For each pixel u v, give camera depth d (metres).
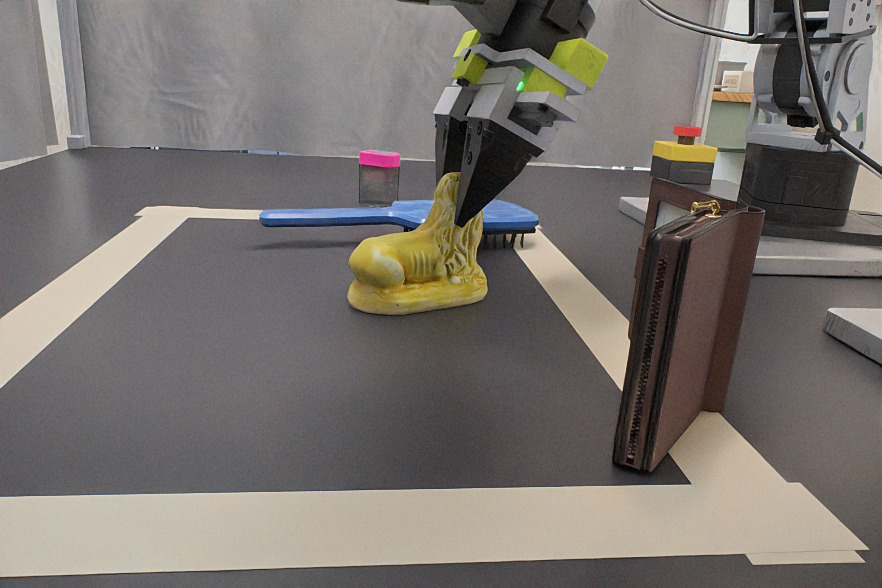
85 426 0.279
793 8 0.521
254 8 1.031
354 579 0.206
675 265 0.240
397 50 1.059
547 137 0.389
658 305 0.247
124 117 1.040
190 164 0.926
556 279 0.513
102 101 1.027
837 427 0.315
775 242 0.599
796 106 0.614
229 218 0.640
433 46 1.051
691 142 1.015
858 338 0.405
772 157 0.623
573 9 0.398
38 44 0.978
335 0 1.021
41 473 0.247
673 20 0.602
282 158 1.028
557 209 0.772
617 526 0.237
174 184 0.784
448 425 0.297
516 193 0.855
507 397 0.325
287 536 0.222
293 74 1.047
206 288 0.449
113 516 0.227
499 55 0.406
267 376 0.332
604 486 0.259
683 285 0.240
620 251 0.605
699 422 0.312
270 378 0.330
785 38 0.590
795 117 0.634
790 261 0.554
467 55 0.426
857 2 0.562
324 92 1.053
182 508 0.233
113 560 0.207
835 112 0.593
